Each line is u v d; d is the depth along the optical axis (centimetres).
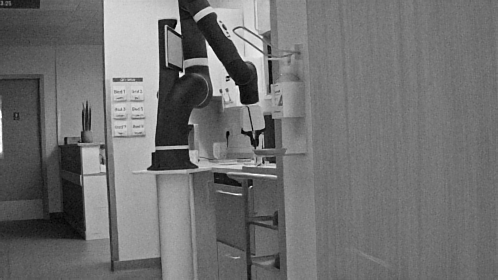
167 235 240.8
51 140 892.9
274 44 202.3
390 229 133.8
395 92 130.6
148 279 472.5
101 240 677.1
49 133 891.9
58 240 681.5
